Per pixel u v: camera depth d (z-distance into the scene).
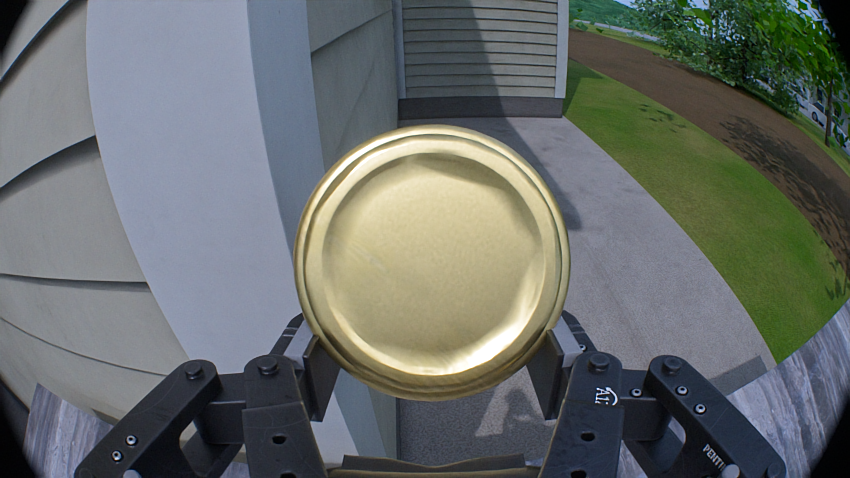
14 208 0.176
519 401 1.174
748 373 1.053
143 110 0.150
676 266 1.685
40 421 0.194
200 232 0.191
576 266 1.742
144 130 0.156
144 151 0.162
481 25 3.158
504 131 3.296
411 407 1.179
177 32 0.132
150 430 0.054
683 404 0.060
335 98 0.405
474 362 0.097
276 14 0.170
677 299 1.492
